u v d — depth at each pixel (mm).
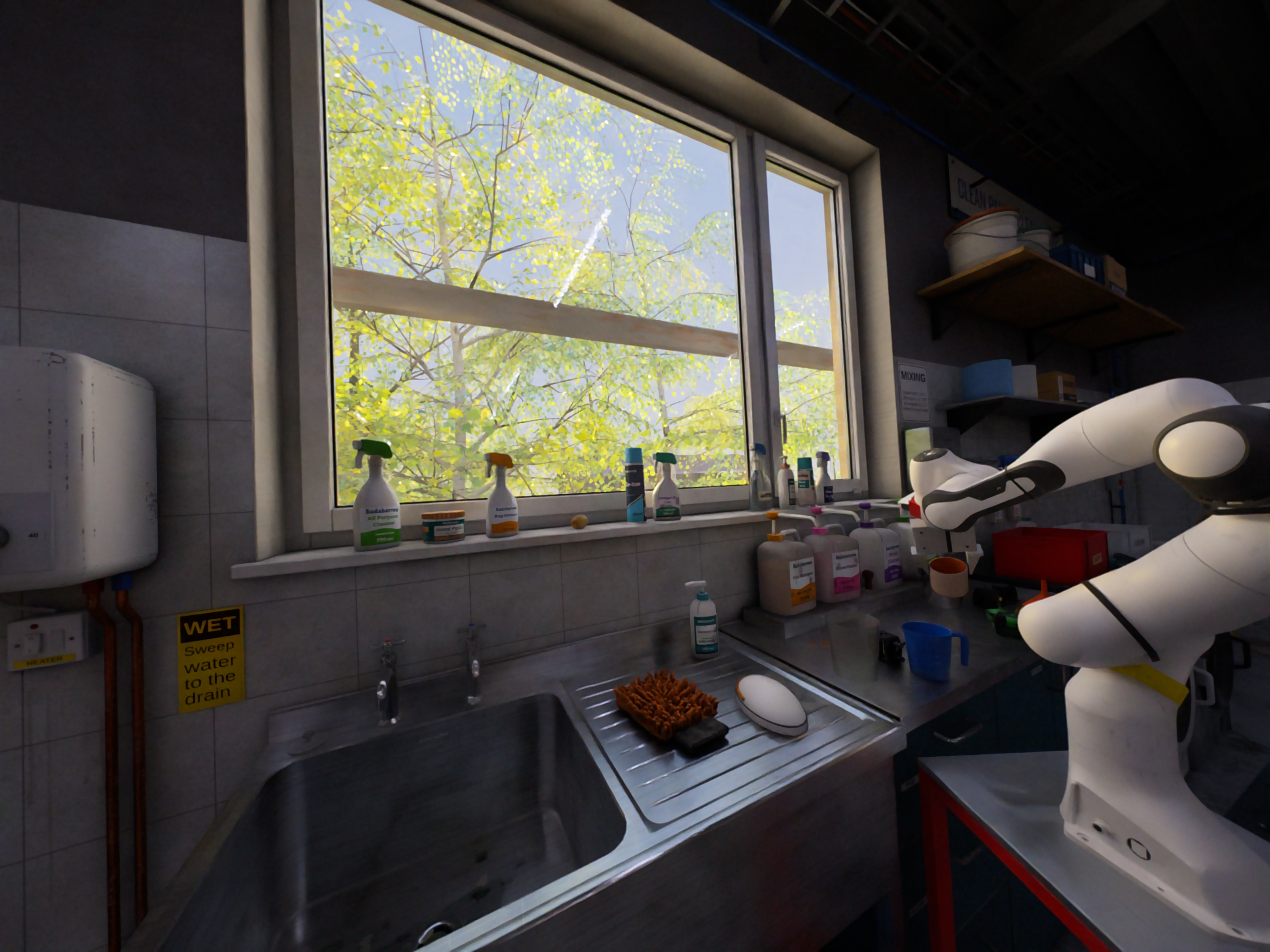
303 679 852
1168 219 2988
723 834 573
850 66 1830
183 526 781
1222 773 1697
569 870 793
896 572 1537
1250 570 453
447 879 787
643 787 655
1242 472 428
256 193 883
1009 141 2229
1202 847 513
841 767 690
